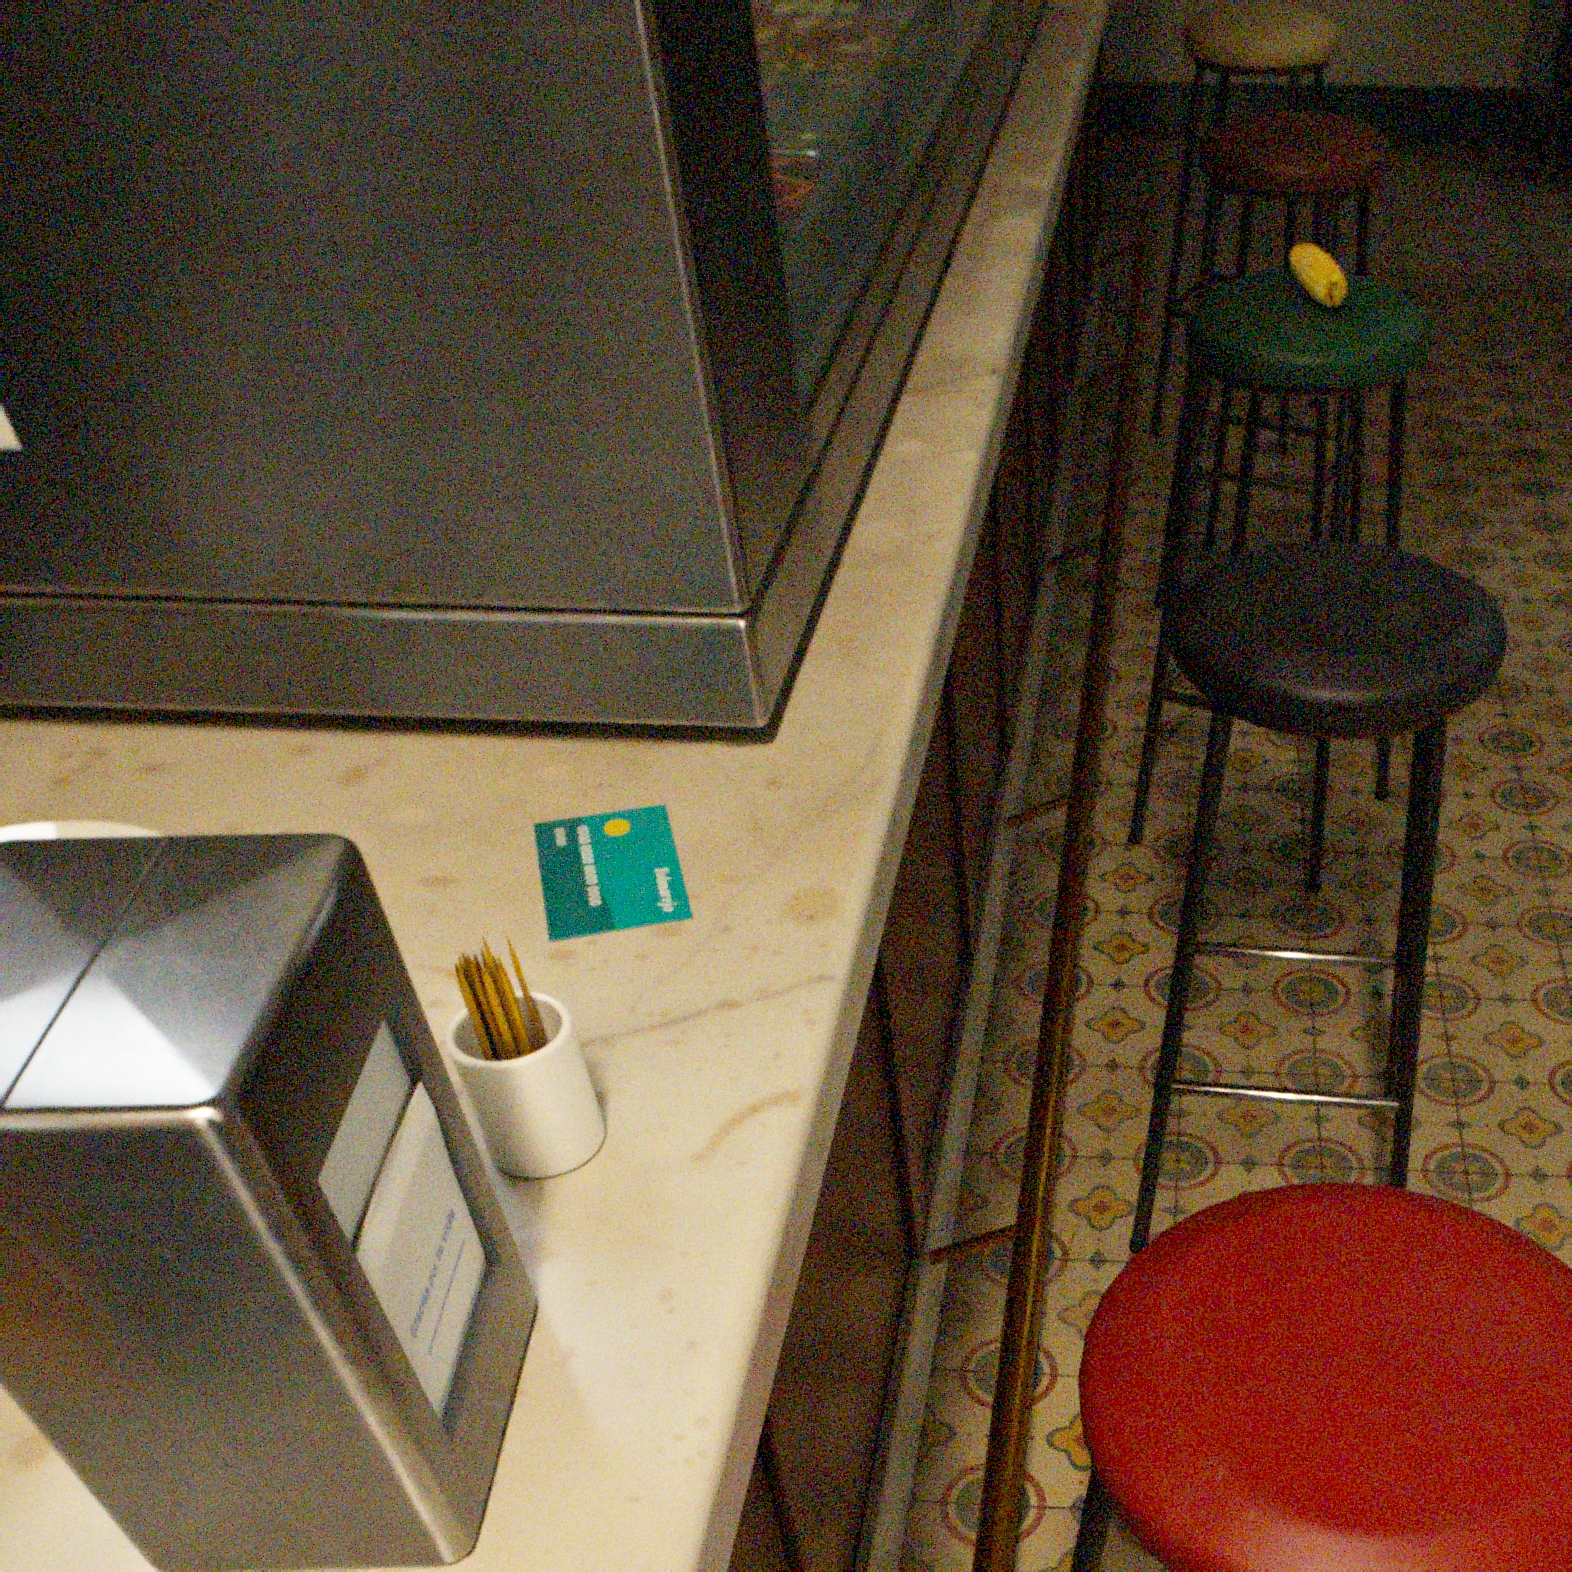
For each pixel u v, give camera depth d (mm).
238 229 527
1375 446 3790
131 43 491
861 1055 1448
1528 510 3548
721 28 546
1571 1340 911
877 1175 1561
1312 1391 885
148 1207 302
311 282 538
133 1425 352
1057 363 3113
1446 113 5586
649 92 493
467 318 544
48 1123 286
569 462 578
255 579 617
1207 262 2796
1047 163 1271
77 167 517
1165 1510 852
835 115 1029
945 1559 1728
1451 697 1477
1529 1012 2360
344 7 481
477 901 595
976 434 899
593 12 479
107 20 487
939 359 977
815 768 659
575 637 628
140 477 590
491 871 608
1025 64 1499
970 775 2144
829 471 744
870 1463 1597
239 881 334
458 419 569
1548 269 4680
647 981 563
